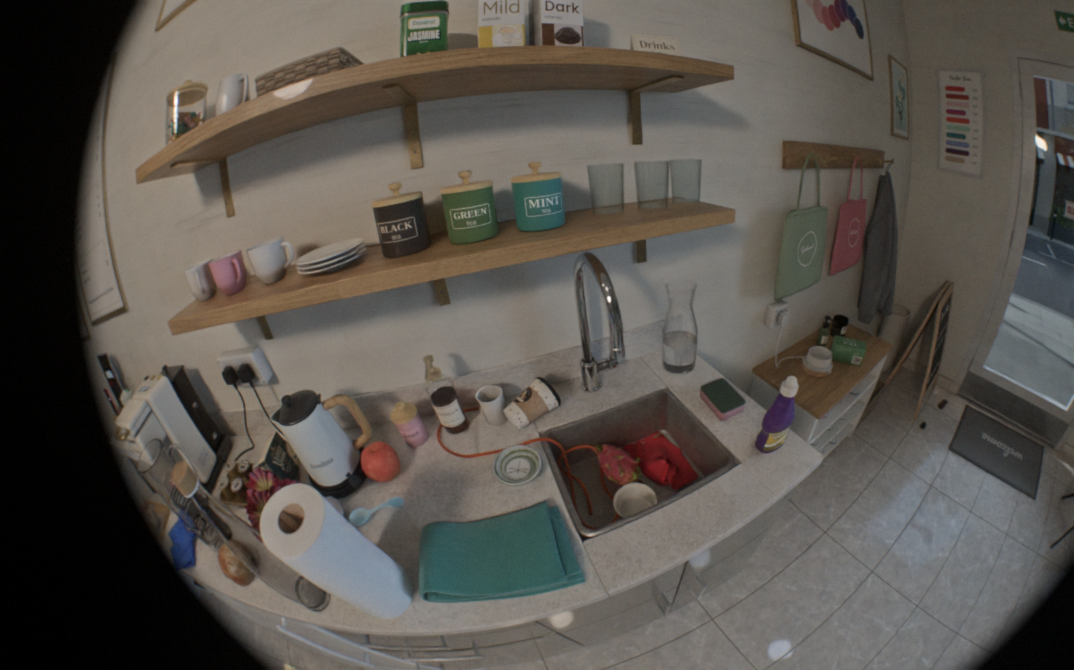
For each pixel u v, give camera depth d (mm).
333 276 356
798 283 997
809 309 1235
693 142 761
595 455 687
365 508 349
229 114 193
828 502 1000
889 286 1280
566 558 335
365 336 538
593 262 529
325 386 507
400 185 428
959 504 653
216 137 195
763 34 767
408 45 351
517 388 717
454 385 643
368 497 383
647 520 411
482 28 403
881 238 1248
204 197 282
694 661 467
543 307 706
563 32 453
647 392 718
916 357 1622
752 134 839
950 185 1294
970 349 1230
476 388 669
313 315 473
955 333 1344
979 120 1001
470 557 313
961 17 848
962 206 1242
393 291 549
